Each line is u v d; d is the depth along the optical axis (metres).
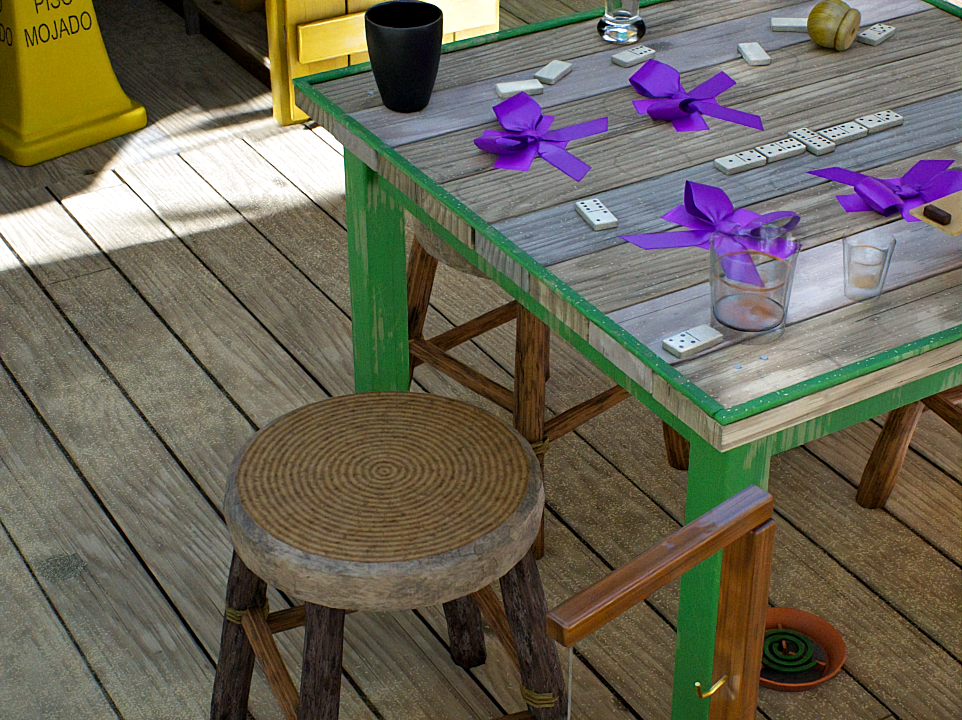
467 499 1.910
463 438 2.006
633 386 1.757
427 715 2.290
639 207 1.870
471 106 2.083
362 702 2.309
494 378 2.955
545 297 1.743
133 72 4.019
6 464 2.754
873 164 1.955
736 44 2.239
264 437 2.008
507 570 1.888
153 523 2.627
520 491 1.922
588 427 2.835
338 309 3.145
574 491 2.692
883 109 2.076
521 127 2.013
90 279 3.234
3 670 2.362
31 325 3.099
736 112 2.068
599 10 2.314
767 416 1.553
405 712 2.294
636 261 1.773
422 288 2.591
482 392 2.539
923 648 2.396
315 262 3.285
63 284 3.219
